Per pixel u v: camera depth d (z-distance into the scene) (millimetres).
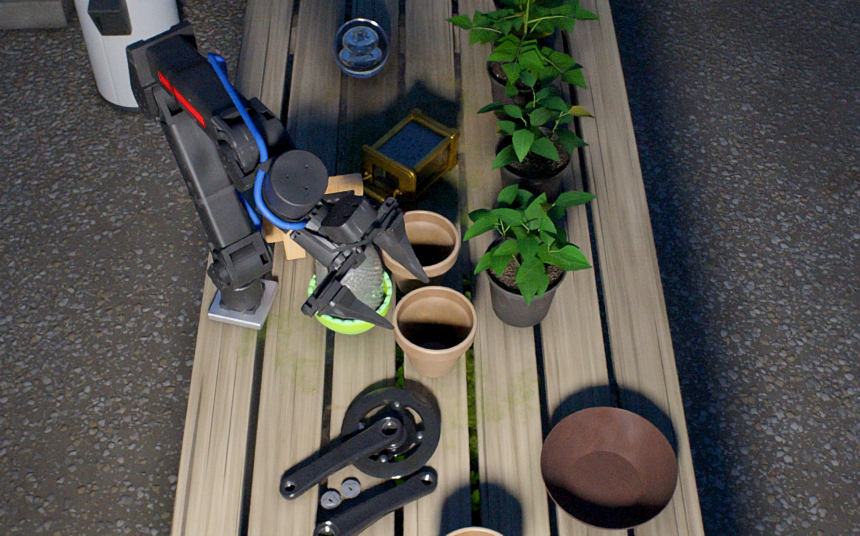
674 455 1435
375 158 1719
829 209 2814
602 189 1796
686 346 2545
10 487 2305
